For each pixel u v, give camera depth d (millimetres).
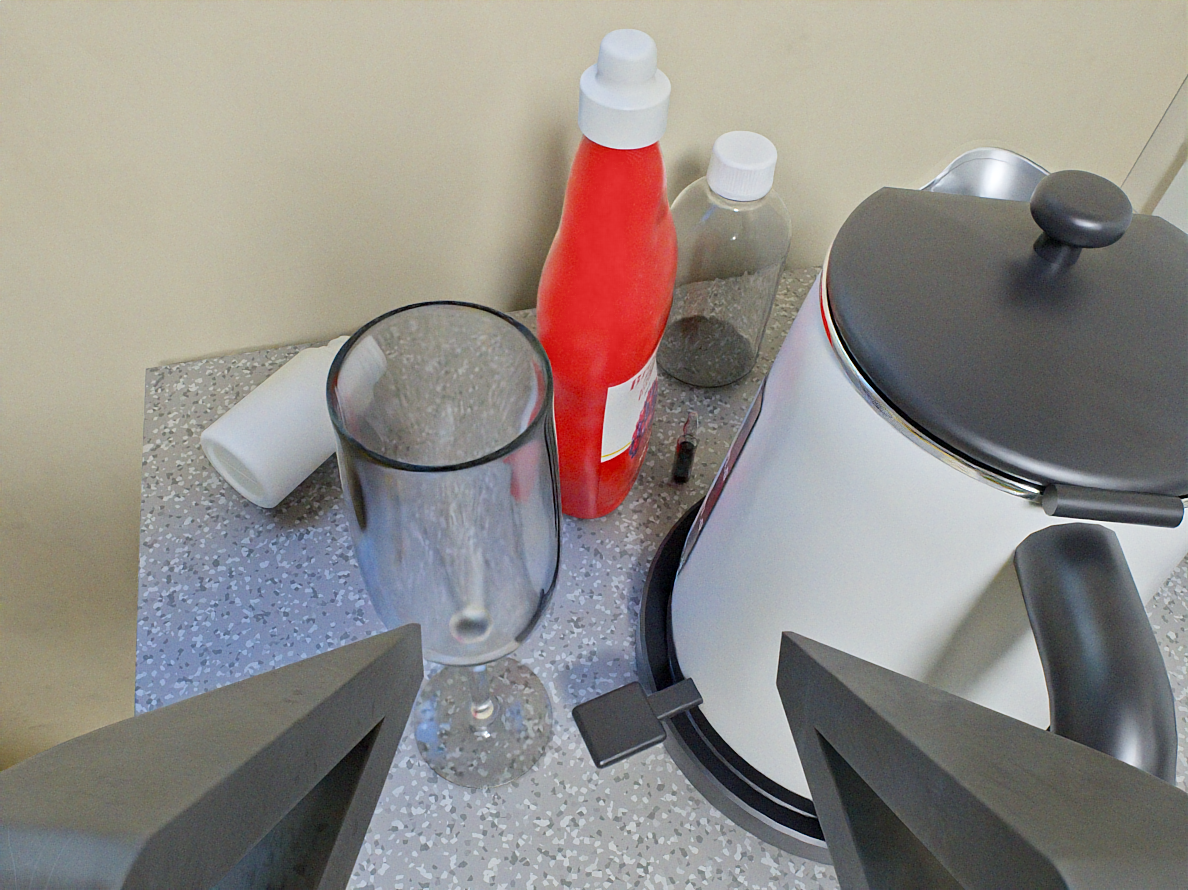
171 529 429
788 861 352
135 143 429
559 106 473
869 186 576
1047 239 230
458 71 443
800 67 492
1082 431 201
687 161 523
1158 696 179
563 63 454
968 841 81
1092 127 584
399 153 471
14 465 575
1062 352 212
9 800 74
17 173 424
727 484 310
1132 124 591
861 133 539
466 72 445
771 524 273
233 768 84
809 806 339
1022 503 206
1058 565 201
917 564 232
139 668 387
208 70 411
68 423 559
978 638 242
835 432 234
